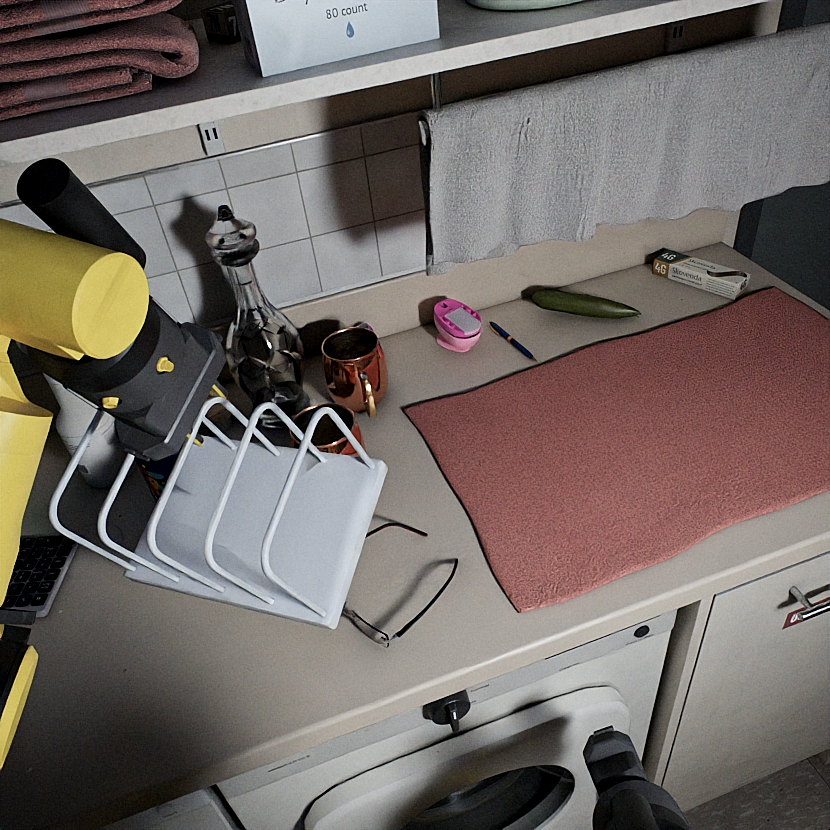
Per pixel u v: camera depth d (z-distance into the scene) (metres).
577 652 0.895
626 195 0.856
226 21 0.732
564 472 0.930
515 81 1.050
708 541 0.829
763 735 1.247
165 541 0.768
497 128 0.753
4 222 0.440
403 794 0.897
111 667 0.788
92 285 0.410
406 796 0.903
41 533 0.955
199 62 0.701
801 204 1.540
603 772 0.747
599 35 0.678
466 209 0.787
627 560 0.814
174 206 0.991
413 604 0.808
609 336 1.149
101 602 0.857
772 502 0.855
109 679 0.777
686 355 1.085
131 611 0.842
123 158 0.943
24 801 0.687
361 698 0.729
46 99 0.621
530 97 0.754
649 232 1.266
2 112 0.614
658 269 1.263
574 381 1.068
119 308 0.437
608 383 1.056
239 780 0.818
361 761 0.895
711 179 0.882
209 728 0.723
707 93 0.809
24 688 0.430
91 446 0.957
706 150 0.857
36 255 0.415
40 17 0.585
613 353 1.107
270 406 0.660
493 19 0.704
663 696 1.068
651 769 1.202
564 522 0.868
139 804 0.691
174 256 1.032
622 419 0.994
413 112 1.019
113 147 0.931
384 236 1.119
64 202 0.433
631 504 0.878
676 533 0.836
